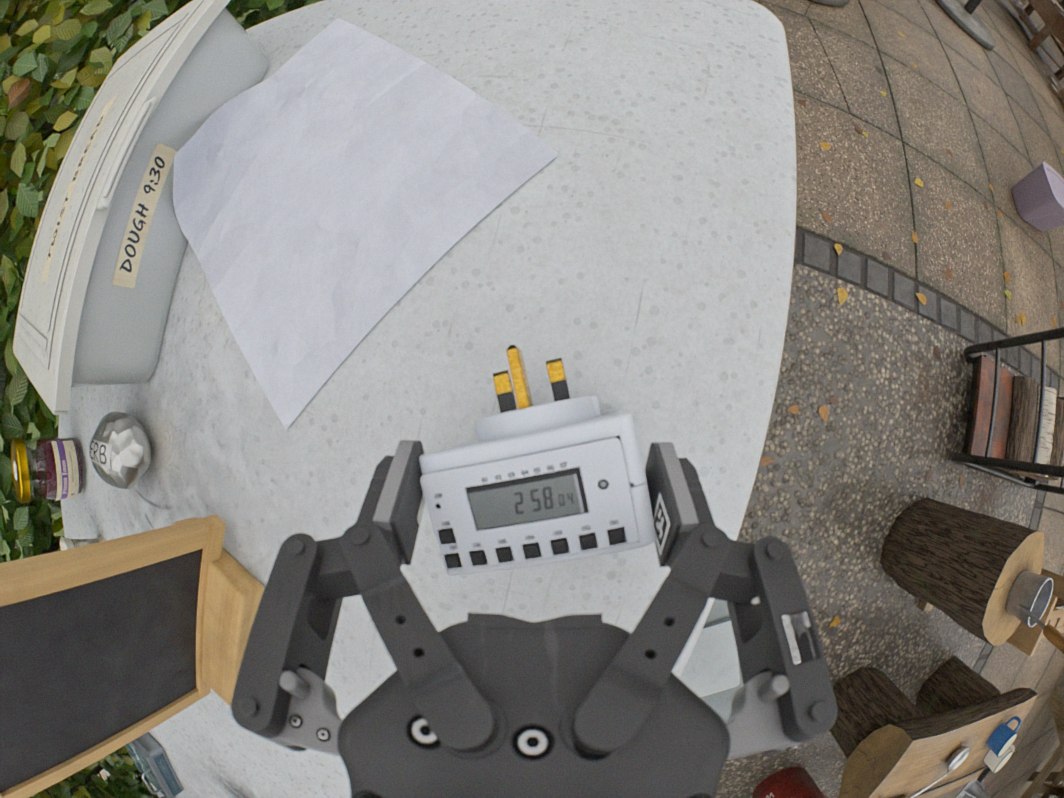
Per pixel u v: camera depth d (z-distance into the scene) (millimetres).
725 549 102
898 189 801
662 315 194
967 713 385
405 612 83
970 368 758
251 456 230
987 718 328
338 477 219
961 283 762
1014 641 343
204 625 213
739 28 187
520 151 206
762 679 77
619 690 67
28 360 160
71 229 140
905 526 743
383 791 53
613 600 195
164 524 249
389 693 72
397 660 74
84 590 107
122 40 209
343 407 219
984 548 447
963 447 737
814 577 837
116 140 140
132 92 139
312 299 223
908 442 801
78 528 292
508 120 208
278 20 253
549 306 203
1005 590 359
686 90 193
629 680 70
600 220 200
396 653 75
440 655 76
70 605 96
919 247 793
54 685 69
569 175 203
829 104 839
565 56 204
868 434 825
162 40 143
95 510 278
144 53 149
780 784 740
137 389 257
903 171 795
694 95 192
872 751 481
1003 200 697
